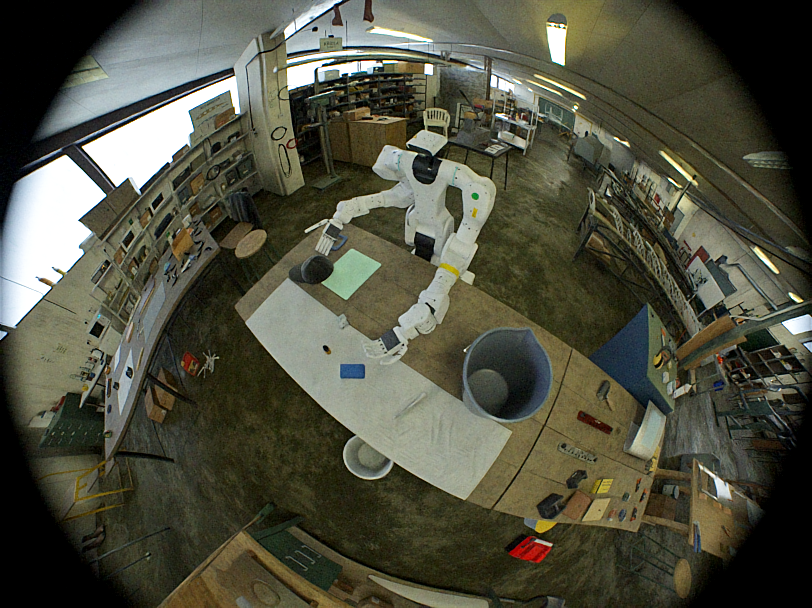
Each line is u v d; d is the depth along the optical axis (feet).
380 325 3.443
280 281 3.867
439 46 7.429
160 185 3.873
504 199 9.780
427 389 2.971
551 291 7.048
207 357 5.585
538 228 8.777
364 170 11.044
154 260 5.453
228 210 9.155
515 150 14.445
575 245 8.425
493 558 2.598
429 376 3.064
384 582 1.881
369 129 9.091
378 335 3.362
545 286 7.149
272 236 8.419
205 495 2.719
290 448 4.598
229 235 6.506
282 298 3.676
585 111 15.246
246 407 5.016
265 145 7.415
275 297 3.688
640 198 9.943
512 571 1.961
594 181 14.448
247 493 3.526
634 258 8.682
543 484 2.126
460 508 3.894
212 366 5.489
